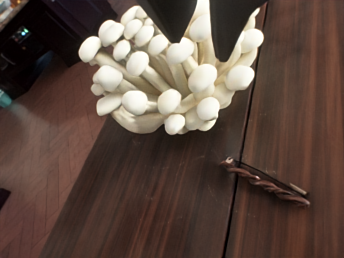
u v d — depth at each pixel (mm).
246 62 184
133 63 160
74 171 2003
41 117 3375
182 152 203
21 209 2203
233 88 167
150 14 62
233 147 175
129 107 165
